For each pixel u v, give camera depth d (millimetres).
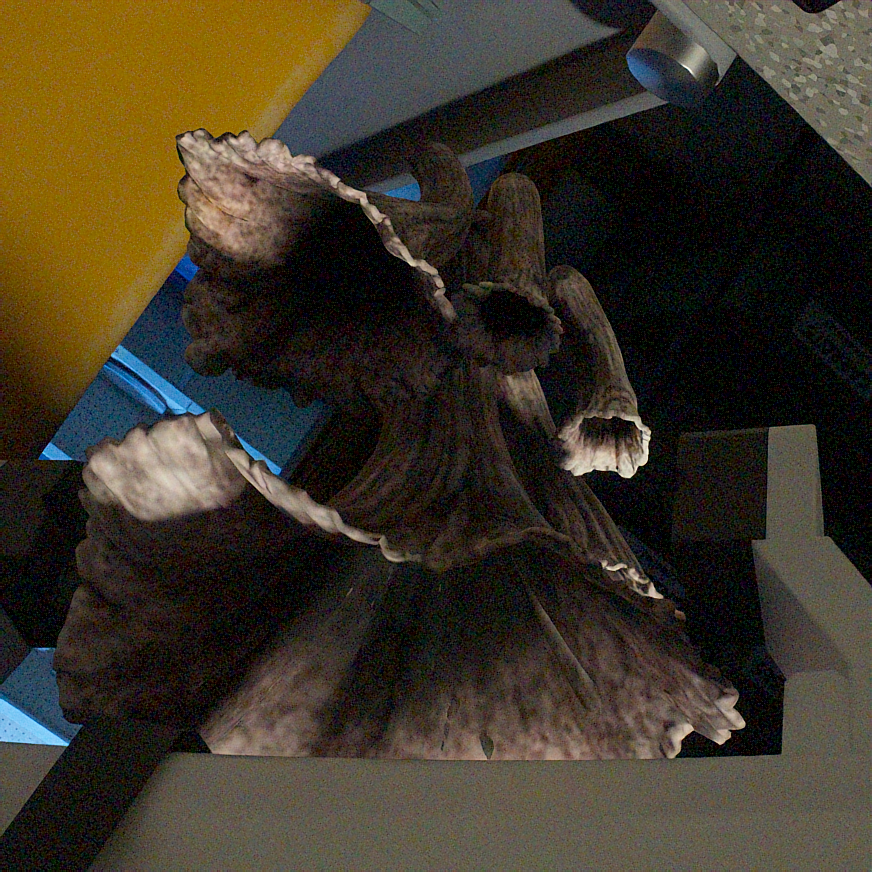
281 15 510
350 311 193
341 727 193
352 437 2297
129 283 483
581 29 486
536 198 225
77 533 181
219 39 502
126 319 485
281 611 184
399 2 502
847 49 321
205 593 170
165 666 168
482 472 191
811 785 118
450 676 199
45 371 468
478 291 195
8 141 469
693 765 122
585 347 226
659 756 186
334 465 2281
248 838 123
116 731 134
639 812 119
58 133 477
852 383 2204
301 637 193
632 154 2553
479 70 553
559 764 125
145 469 152
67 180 477
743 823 116
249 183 181
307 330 190
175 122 493
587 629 193
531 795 122
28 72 473
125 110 487
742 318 2419
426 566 145
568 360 2482
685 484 157
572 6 477
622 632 185
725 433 162
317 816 124
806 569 145
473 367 215
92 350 477
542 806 121
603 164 2527
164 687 168
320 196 189
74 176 478
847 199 2294
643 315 2346
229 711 183
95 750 132
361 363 186
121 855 123
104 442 153
